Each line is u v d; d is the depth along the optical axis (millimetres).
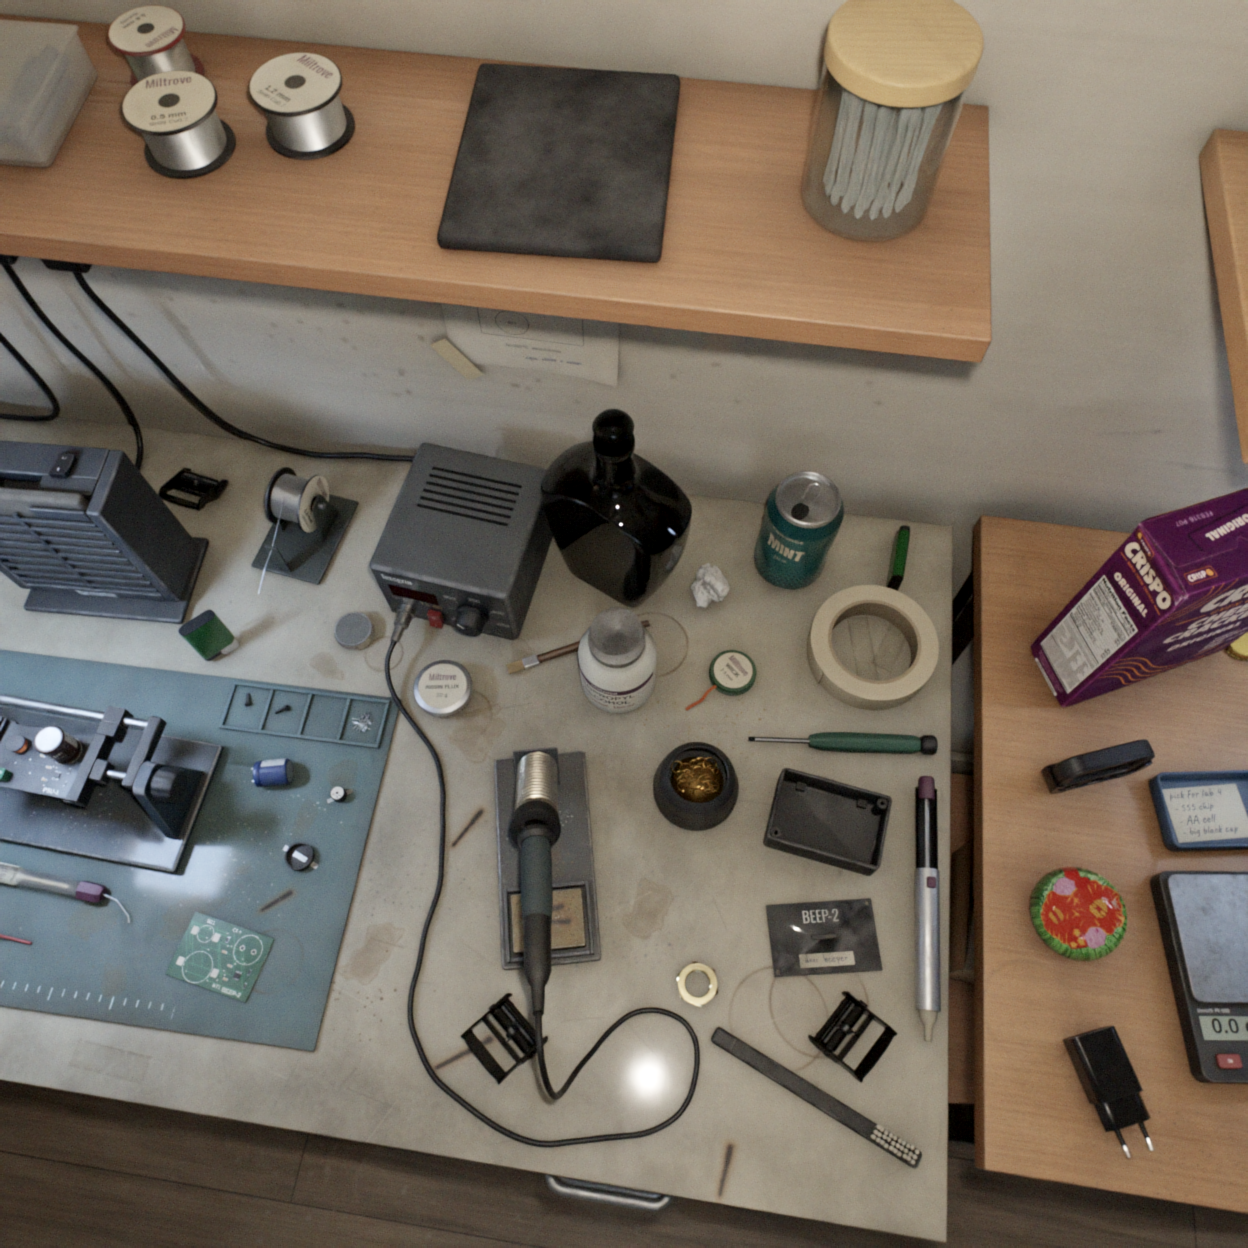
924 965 756
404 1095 736
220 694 873
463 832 822
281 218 548
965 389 810
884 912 792
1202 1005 723
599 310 530
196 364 936
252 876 804
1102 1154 699
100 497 763
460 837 820
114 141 576
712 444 928
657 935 785
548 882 679
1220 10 522
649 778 841
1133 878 783
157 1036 755
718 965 775
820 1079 739
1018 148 610
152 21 576
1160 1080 720
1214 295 688
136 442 996
